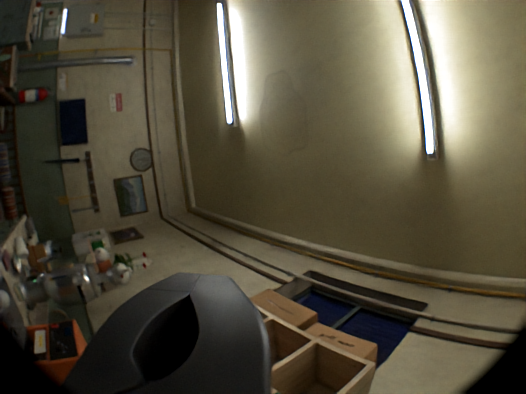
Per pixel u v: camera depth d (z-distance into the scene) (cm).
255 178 240.6
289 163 206.1
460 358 60.9
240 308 9.8
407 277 128.4
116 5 283.1
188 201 348.1
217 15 257.8
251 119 234.7
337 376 65.0
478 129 102.3
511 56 82.2
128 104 301.1
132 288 151.6
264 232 230.7
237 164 259.5
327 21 161.6
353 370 60.0
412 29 114.3
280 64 199.8
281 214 220.0
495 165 96.6
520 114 83.6
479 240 103.5
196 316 9.4
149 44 315.5
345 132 164.8
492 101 94.5
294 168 202.7
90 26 254.9
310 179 191.8
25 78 217.0
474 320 77.9
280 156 212.7
